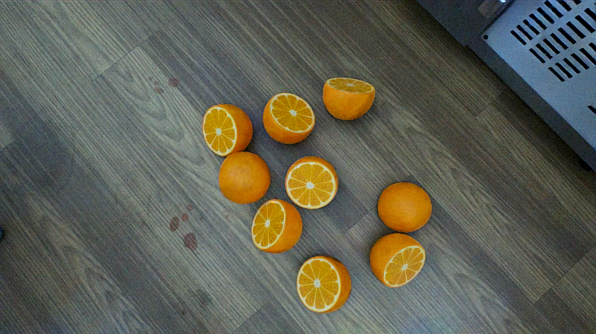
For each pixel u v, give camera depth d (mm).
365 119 630
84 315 582
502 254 599
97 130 624
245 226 603
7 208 604
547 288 592
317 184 543
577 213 609
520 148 624
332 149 622
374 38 651
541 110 573
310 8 658
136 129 625
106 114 628
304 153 621
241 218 605
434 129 628
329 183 539
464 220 607
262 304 586
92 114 628
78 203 606
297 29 652
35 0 657
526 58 512
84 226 601
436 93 637
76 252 595
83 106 630
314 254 597
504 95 637
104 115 628
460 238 602
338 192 612
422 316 585
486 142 625
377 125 628
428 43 650
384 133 626
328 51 647
